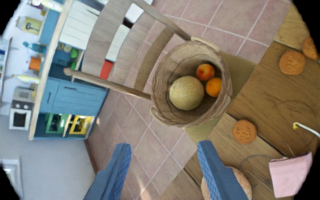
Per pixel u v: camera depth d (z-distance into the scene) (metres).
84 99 1.966
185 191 0.306
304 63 0.192
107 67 2.025
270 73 0.231
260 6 0.909
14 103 1.579
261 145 0.226
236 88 0.556
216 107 0.427
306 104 0.189
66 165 1.857
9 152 1.503
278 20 0.822
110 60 1.901
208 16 1.200
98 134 2.229
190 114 0.671
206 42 0.439
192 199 0.291
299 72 0.197
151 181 1.357
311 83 0.186
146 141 1.484
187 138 1.169
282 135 0.207
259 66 0.245
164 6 1.619
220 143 0.274
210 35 1.163
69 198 1.513
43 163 1.690
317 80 0.179
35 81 1.512
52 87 1.637
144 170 1.442
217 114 0.525
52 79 1.601
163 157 1.304
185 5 1.399
